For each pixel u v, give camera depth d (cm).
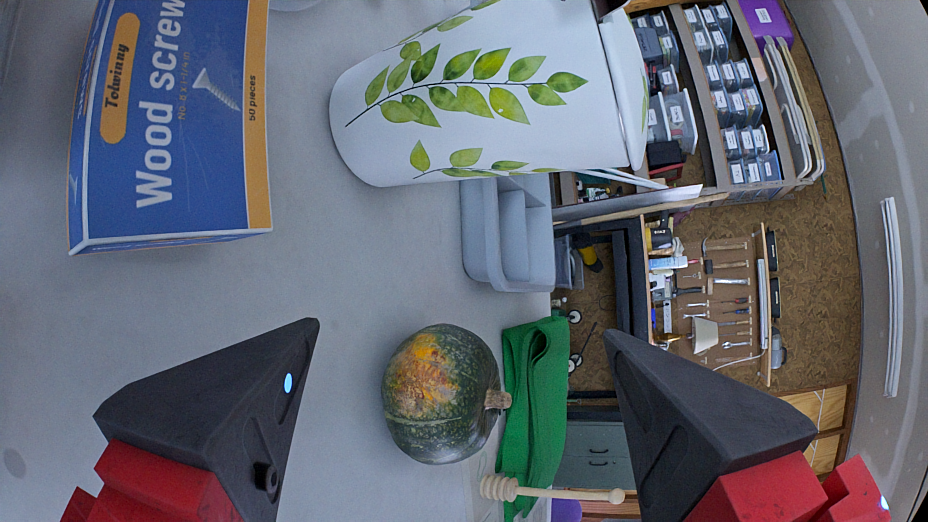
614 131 13.0
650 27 264.7
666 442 6.8
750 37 204.0
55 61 6.6
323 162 17.7
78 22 7.0
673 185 272.8
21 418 5.3
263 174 10.7
